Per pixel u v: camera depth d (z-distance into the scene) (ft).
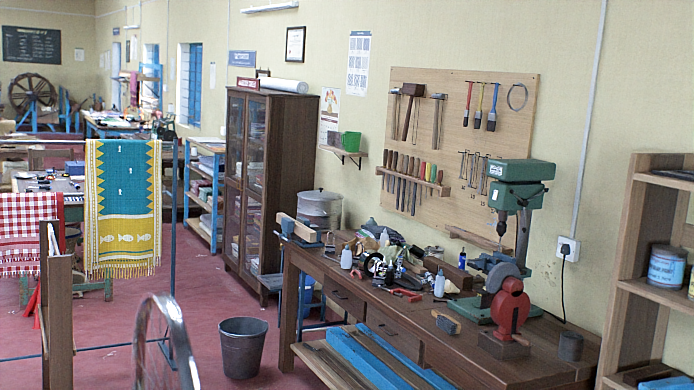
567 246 8.688
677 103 7.405
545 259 9.278
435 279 10.254
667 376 7.208
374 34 13.308
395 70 12.522
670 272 6.696
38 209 11.562
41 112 44.799
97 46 50.215
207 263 19.270
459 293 9.667
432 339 8.031
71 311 8.719
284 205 15.795
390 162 12.549
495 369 7.205
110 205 11.659
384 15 12.944
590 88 8.444
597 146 8.414
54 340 8.690
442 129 11.244
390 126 12.739
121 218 11.745
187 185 22.666
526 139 9.456
